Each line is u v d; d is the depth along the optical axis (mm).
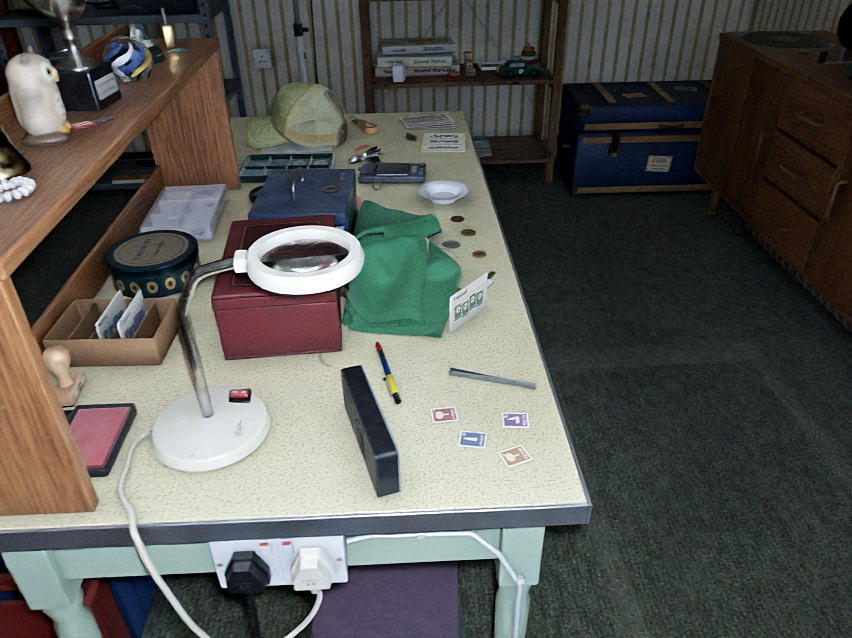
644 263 2682
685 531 1605
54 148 782
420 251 1114
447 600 1299
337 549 763
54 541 712
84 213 3164
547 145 3270
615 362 2153
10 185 678
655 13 3307
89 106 896
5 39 3095
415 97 3476
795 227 2269
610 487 1722
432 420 830
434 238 1238
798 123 2229
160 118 1352
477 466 766
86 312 1005
